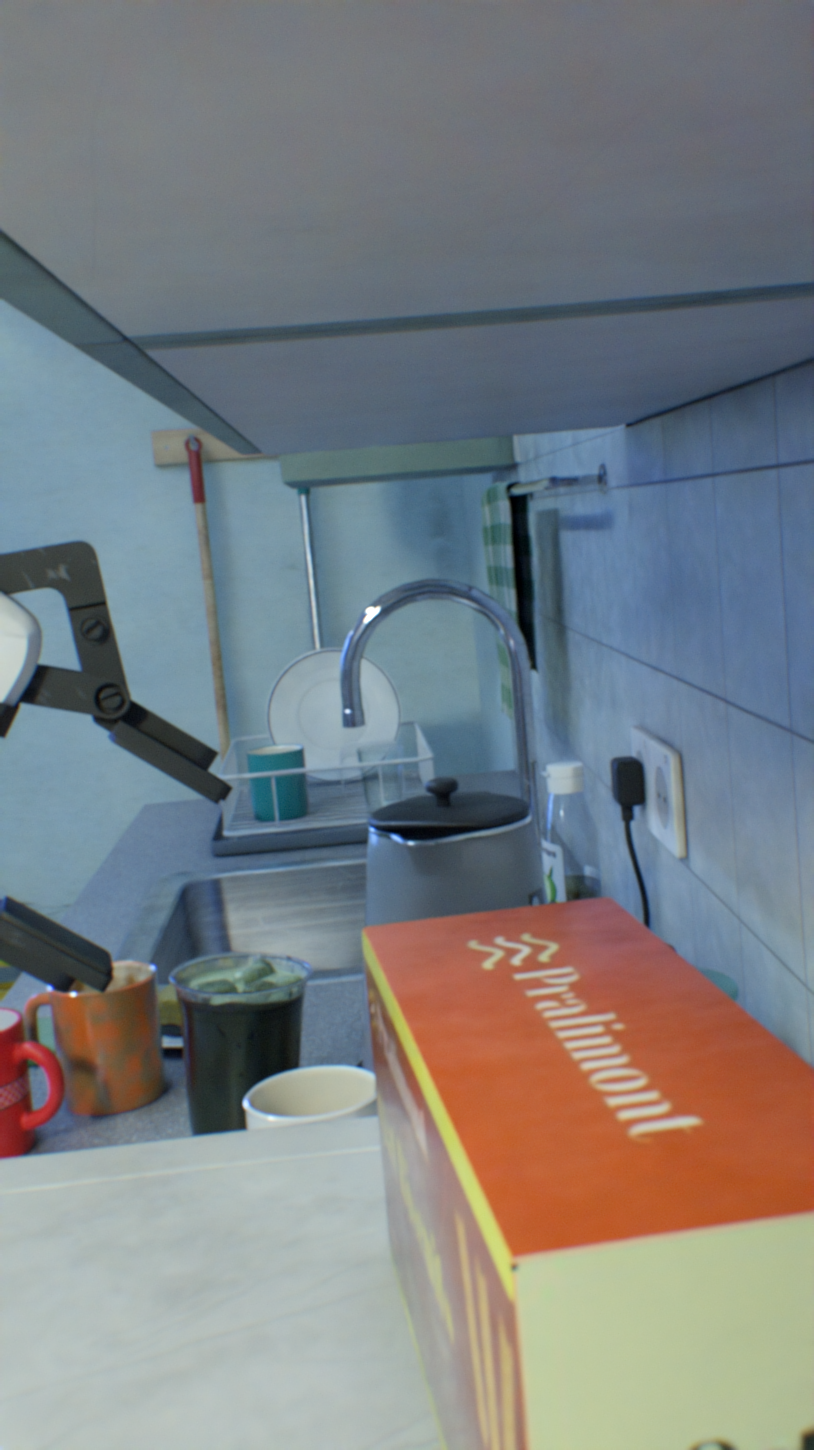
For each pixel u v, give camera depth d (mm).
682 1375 181
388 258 365
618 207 327
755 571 921
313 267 369
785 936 930
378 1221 355
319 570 3201
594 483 1416
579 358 655
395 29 198
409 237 340
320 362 583
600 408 1019
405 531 3201
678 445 1100
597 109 246
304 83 218
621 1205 186
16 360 3111
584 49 213
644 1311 179
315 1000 1401
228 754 2254
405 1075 265
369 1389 289
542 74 223
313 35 197
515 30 202
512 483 1785
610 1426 180
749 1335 182
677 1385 181
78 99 218
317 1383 292
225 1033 1019
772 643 898
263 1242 350
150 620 3192
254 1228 357
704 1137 204
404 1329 308
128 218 298
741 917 1038
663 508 1169
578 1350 179
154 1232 360
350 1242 346
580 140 265
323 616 3213
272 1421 282
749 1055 232
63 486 3148
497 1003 265
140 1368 303
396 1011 269
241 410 783
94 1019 1157
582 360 666
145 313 423
